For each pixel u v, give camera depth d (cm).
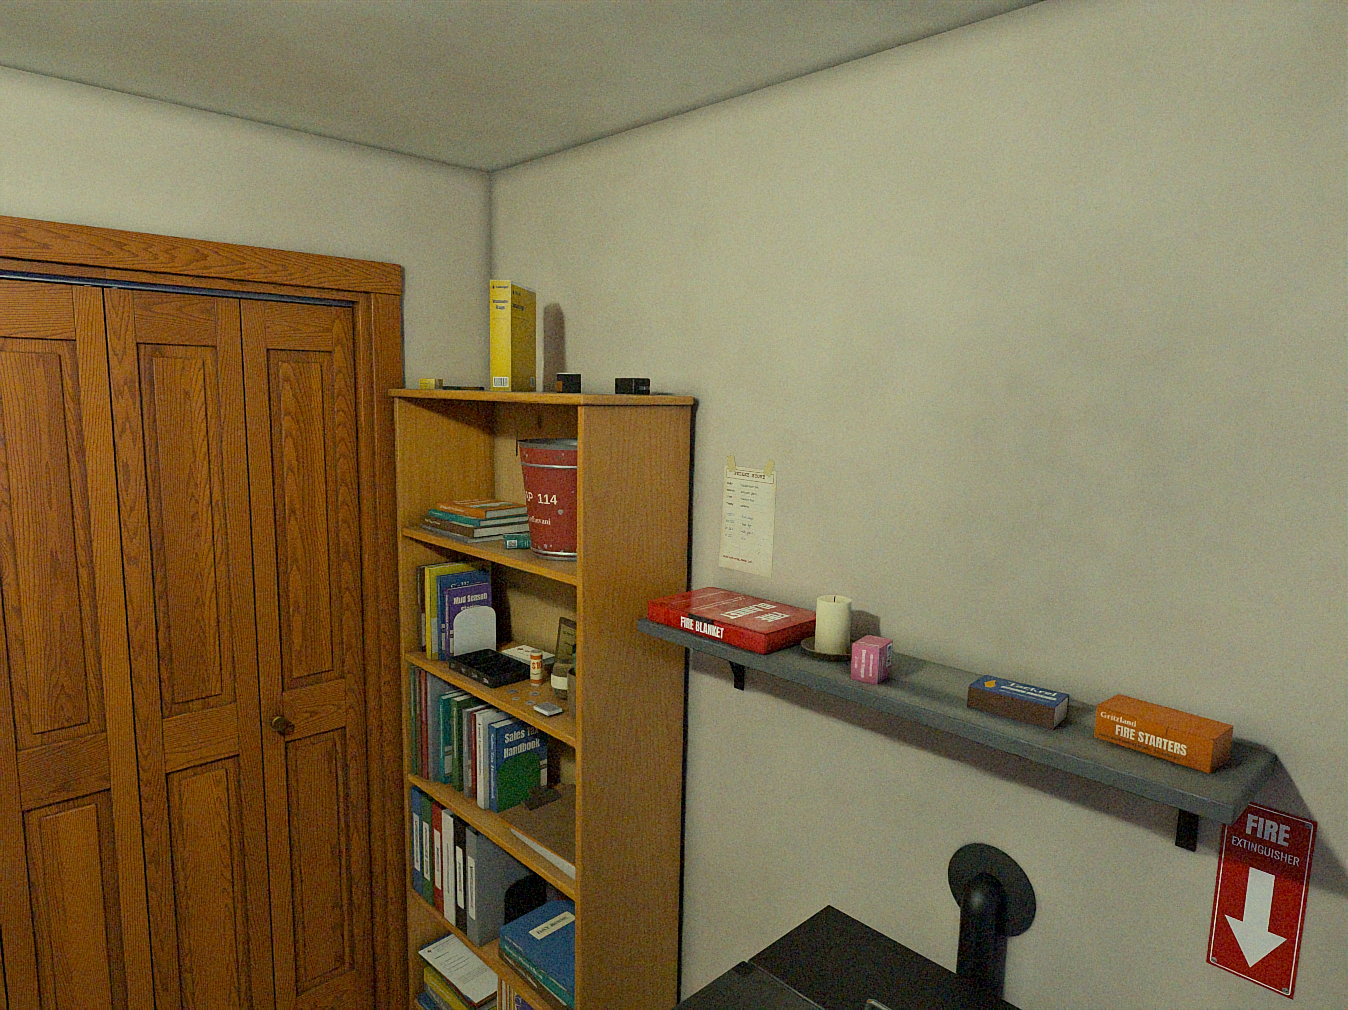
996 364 132.6
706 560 182.4
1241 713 112.5
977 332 134.4
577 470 162.0
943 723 120.7
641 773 181.5
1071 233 123.0
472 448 230.1
